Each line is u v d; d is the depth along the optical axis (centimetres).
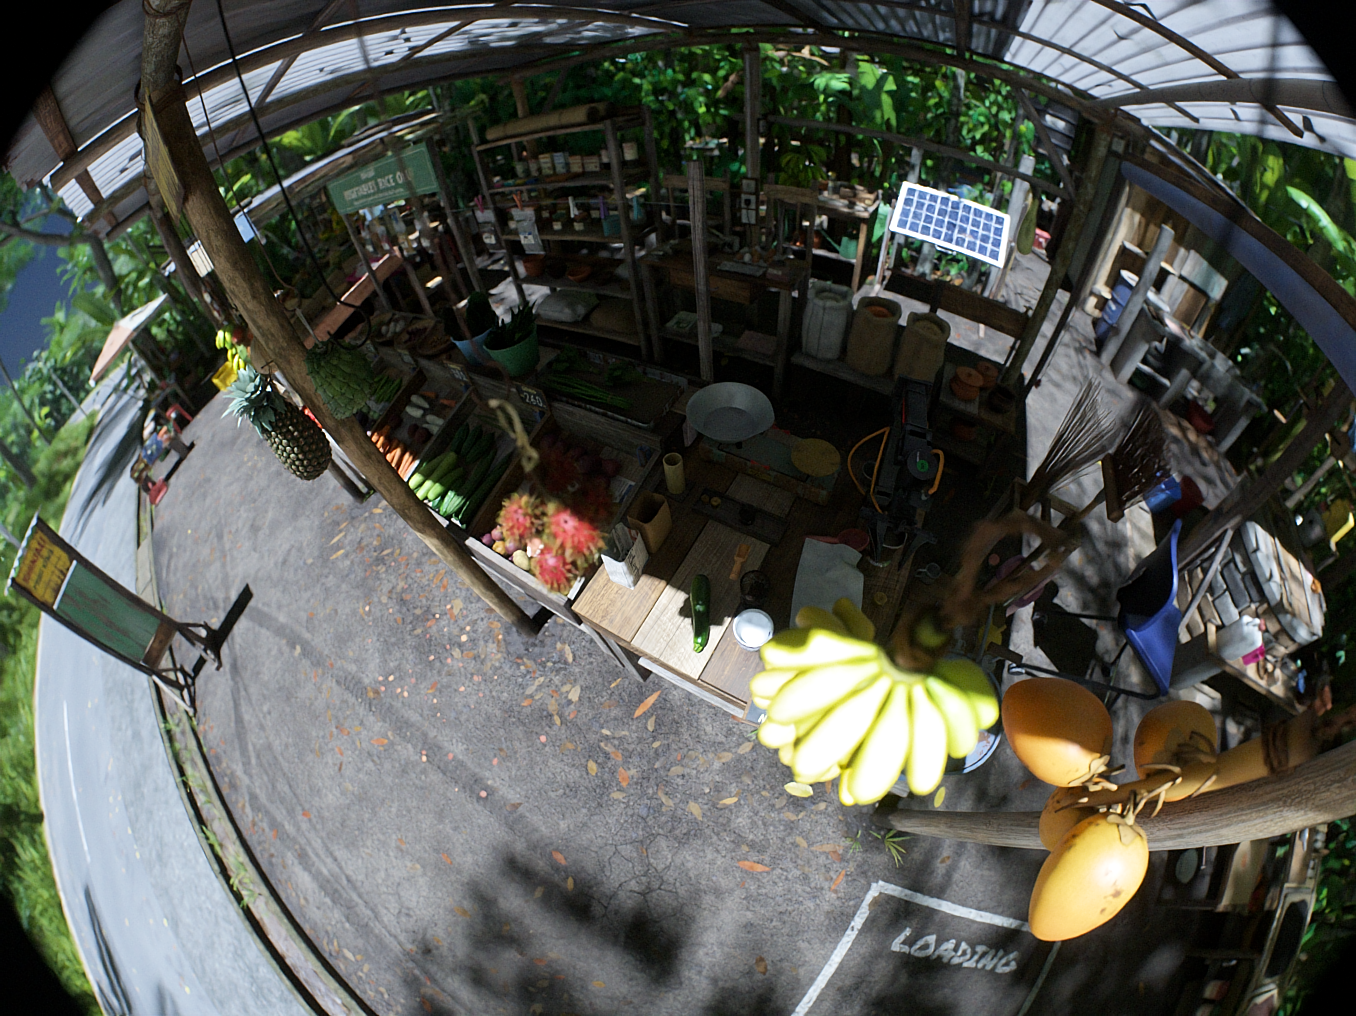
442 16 56.5
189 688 171.0
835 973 106.0
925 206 274.2
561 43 150.7
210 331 540.4
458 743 166.6
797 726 31.8
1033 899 25.5
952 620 22.5
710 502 127.2
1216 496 203.8
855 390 237.9
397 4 44.3
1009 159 225.8
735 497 129.1
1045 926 22.2
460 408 159.5
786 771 156.3
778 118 168.2
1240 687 122.8
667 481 126.5
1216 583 133.2
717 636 106.6
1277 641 88.1
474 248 468.3
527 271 285.6
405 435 169.8
